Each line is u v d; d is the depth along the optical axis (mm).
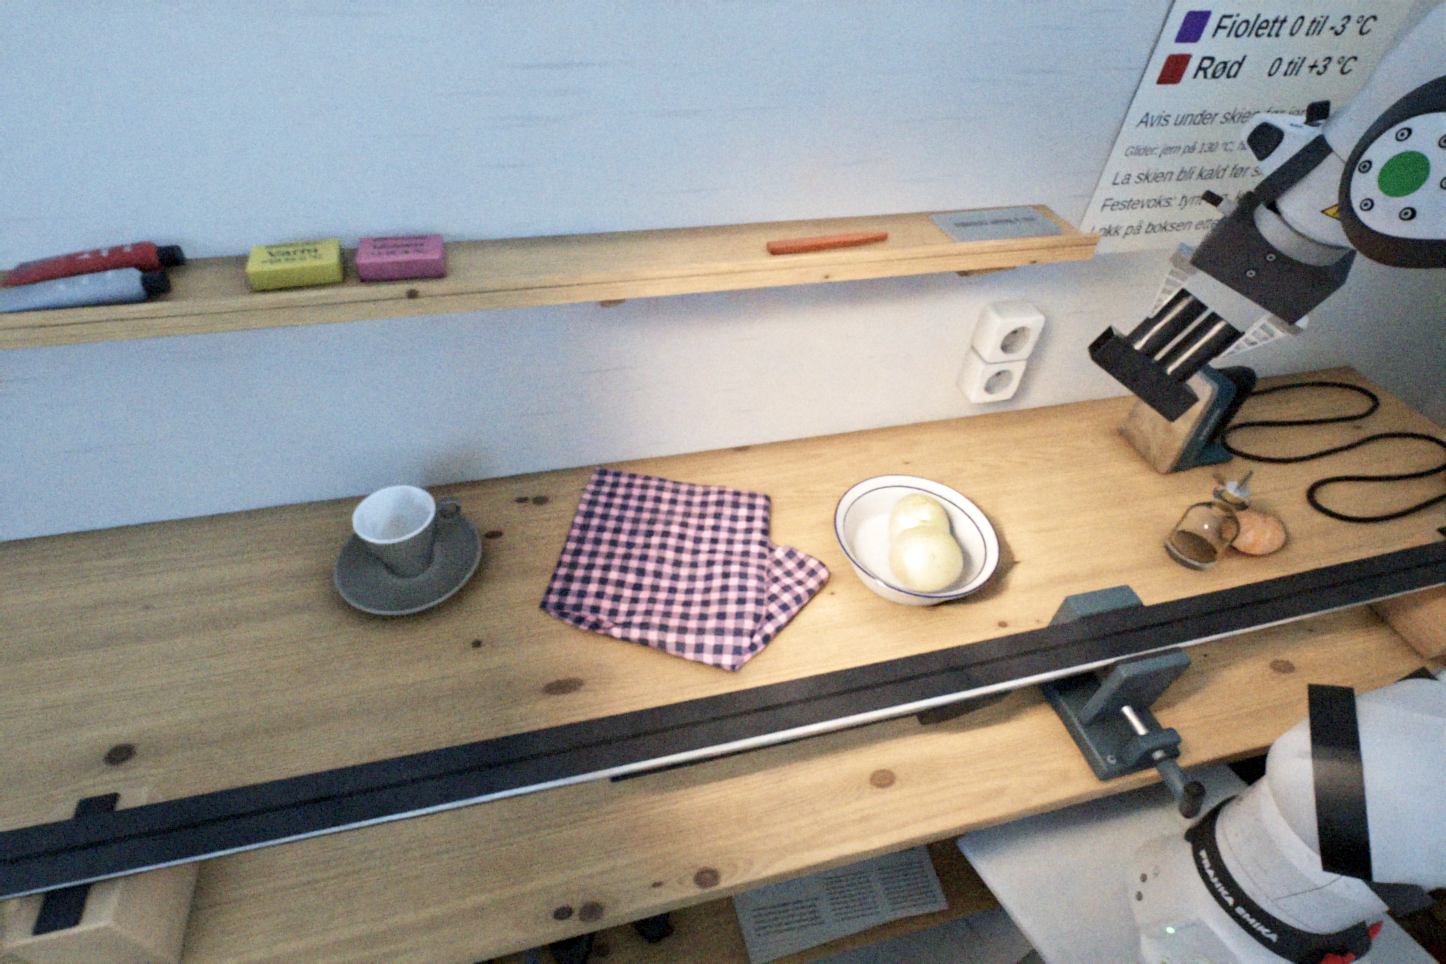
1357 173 419
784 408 945
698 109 667
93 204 599
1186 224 898
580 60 616
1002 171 788
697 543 832
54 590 748
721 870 589
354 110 600
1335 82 813
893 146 738
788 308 840
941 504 857
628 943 1033
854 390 954
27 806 596
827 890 1085
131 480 780
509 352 789
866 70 680
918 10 656
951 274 865
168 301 574
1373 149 410
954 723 694
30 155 566
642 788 634
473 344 772
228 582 766
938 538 731
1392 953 716
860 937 1054
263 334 708
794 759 660
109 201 600
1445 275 1094
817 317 859
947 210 800
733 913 1067
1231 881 626
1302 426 1062
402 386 785
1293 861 573
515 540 829
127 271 570
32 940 448
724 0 612
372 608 728
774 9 626
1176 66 752
